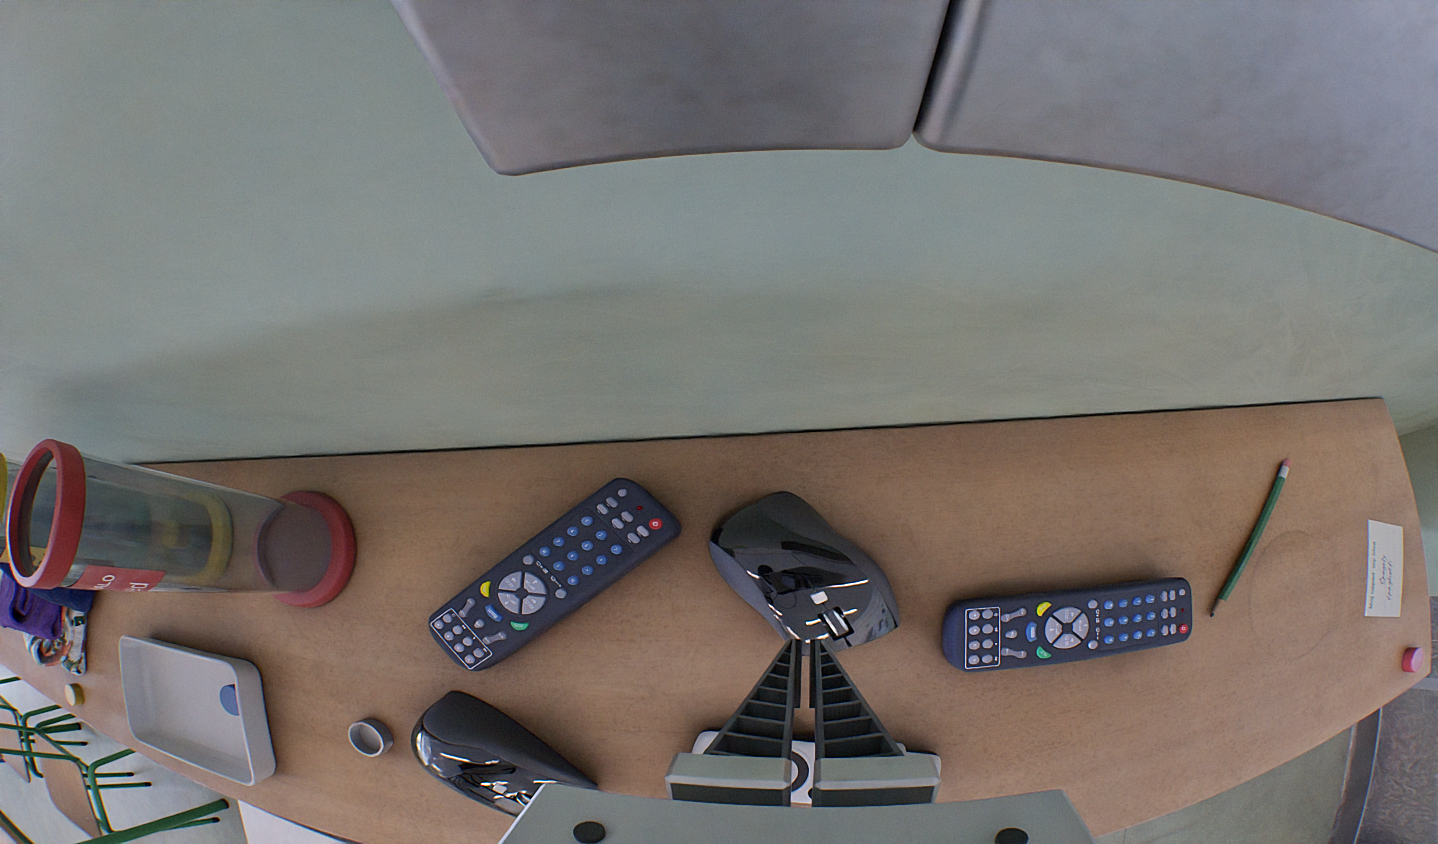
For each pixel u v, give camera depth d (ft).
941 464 1.002
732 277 0.473
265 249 0.331
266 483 1.038
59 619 0.783
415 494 1.017
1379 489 0.895
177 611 0.907
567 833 0.230
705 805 0.267
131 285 0.318
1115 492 0.960
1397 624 0.737
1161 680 0.800
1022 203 0.356
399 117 0.236
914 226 0.396
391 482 1.029
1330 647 0.758
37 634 0.697
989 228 0.394
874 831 0.231
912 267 0.461
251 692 0.793
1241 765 0.683
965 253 0.435
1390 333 0.541
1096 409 1.003
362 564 0.962
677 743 0.823
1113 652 0.775
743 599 0.924
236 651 0.875
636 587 0.938
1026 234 0.399
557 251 0.409
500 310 0.500
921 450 1.014
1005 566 0.921
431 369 0.634
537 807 0.253
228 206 0.268
